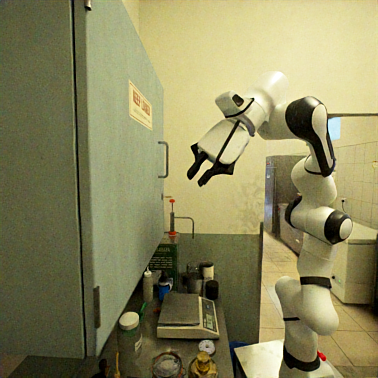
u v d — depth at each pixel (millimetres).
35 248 284
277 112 519
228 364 845
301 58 1463
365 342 1956
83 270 285
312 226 677
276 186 4847
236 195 1557
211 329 978
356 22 1428
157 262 1328
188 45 1495
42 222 281
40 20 261
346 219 626
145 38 1506
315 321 649
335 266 2640
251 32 1467
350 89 1462
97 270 294
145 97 543
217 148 482
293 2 1438
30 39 264
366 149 3078
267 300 2595
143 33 1504
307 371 721
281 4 1443
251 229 1570
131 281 441
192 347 926
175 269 1332
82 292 290
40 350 296
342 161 3605
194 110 1527
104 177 315
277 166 4813
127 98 410
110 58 330
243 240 1579
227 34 1476
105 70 314
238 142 480
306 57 1461
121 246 385
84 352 295
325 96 1474
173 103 1530
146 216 565
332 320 641
